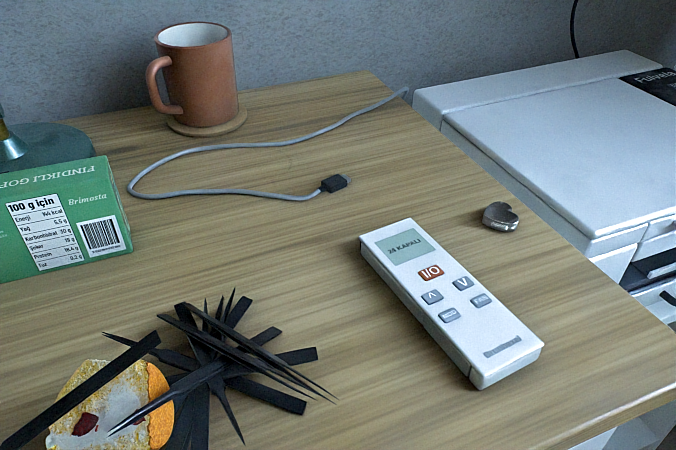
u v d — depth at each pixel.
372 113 0.617
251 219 0.458
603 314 0.375
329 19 0.676
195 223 0.453
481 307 0.355
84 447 0.266
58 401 0.279
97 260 0.415
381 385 0.328
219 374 0.303
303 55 0.691
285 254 0.423
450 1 0.731
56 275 0.403
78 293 0.388
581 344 0.354
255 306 0.379
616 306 0.381
